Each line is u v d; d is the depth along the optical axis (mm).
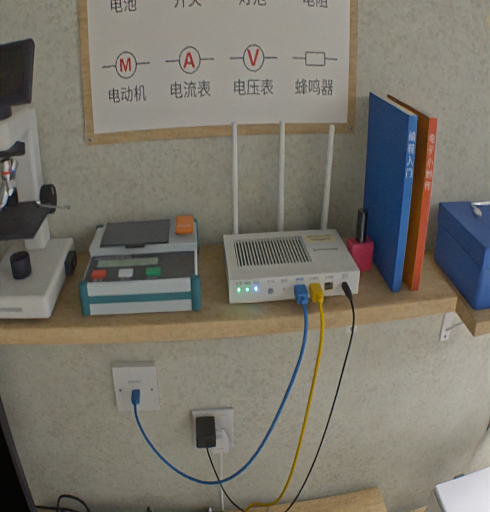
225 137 724
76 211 746
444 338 886
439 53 696
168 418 900
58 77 671
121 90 681
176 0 642
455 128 742
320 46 679
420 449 1001
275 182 755
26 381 852
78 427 896
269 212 771
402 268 625
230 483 976
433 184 775
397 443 983
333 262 647
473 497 845
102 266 633
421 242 614
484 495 841
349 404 925
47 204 650
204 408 897
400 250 615
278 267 640
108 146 715
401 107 592
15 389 857
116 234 689
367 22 676
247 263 662
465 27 681
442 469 1041
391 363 899
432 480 1051
